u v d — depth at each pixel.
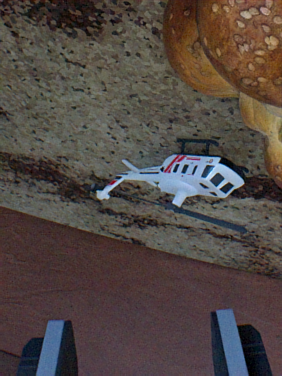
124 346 0.379
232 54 0.172
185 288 0.409
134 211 0.395
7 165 0.402
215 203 0.360
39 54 0.310
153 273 0.418
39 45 0.305
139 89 0.306
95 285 0.411
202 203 0.364
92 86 0.315
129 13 0.272
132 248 0.432
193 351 0.376
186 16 0.213
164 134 0.326
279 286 0.409
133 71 0.298
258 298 0.403
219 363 0.159
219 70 0.184
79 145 0.358
